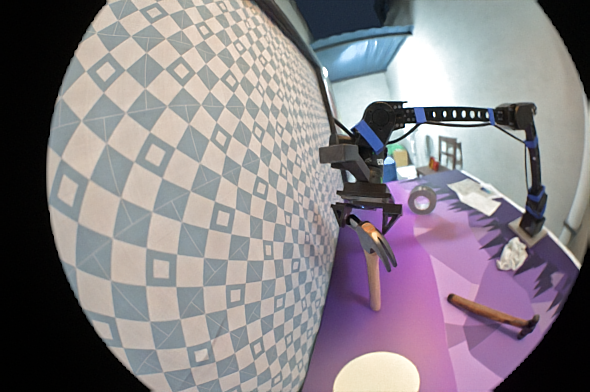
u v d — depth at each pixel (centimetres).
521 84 35.0
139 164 7.7
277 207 28.7
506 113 17.5
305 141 53.9
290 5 108.6
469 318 16.7
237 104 21.5
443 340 15.6
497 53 43.6
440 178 94.3
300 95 56.7
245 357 9.7
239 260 17.0
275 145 32.5
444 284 30.9
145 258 6.3
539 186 17.5
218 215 15.8
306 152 53.1
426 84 181.4
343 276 48.6
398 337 22.2
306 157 52.2
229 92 19.9
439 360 11.1
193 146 13.6
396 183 109.4
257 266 19.6
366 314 32.2
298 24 129.3
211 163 15.9
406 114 25.6
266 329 16.4
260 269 20.0
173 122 11.1
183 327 6.0
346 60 260.7
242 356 9.4
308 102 65.4
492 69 57.3
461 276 29.9
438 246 45.8
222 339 9.1
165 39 7.6
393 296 35.1
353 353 21.5
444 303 25.3
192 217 12.6
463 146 136.0
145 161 8.3
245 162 22.7
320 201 58.7
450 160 172.3
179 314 6.6
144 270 5.7
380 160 28.9
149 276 5.9
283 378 11.7
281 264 25.9
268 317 18.0
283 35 46.8
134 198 6.8
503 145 72.3
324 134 85.0
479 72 73.9
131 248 5.3
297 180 41.9
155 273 6.7
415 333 21.4
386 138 25.6
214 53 16.2
